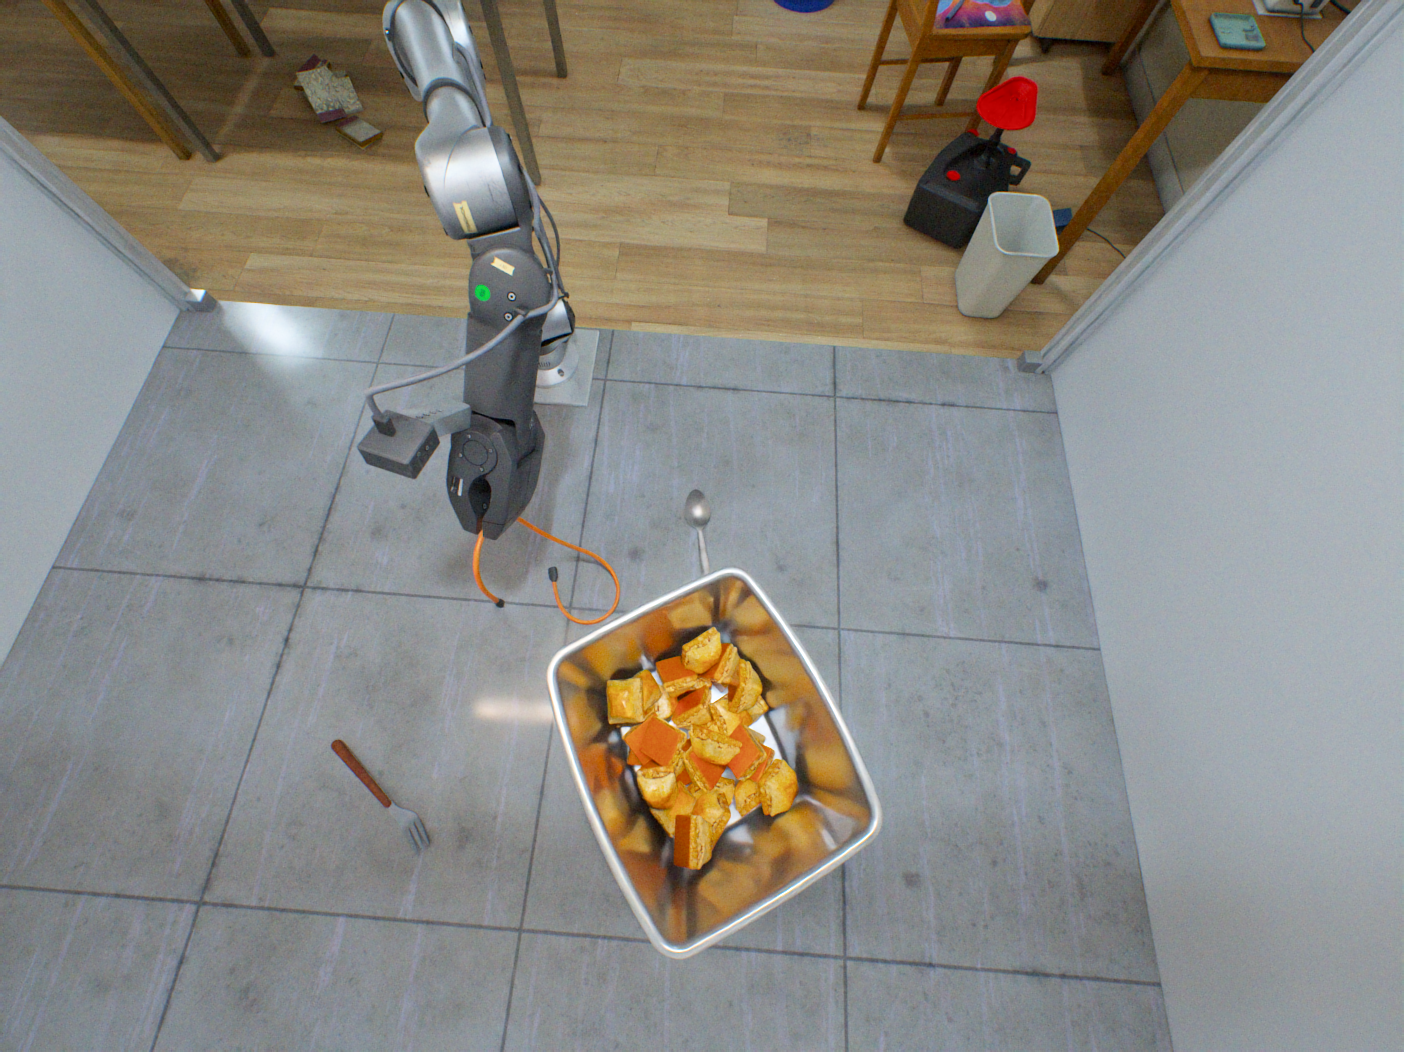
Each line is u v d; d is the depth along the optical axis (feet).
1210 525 2.095
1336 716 1.643
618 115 7.794
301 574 2.673
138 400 2.994
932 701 2.516
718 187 7.336
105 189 7.139
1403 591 1.509
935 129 7.803
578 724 1.662
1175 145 7.254
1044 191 7.414
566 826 2.315
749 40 8.435
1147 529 2.389
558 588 2.670
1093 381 2.796
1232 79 4.731
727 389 3.082
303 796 2.338
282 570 2.678
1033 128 7.846
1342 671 1.636
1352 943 1.564
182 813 2.308
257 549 2.713
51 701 2.453
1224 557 2.030
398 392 3.039
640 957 2.161
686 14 8.631
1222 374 2.092
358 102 7.661
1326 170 1.782
